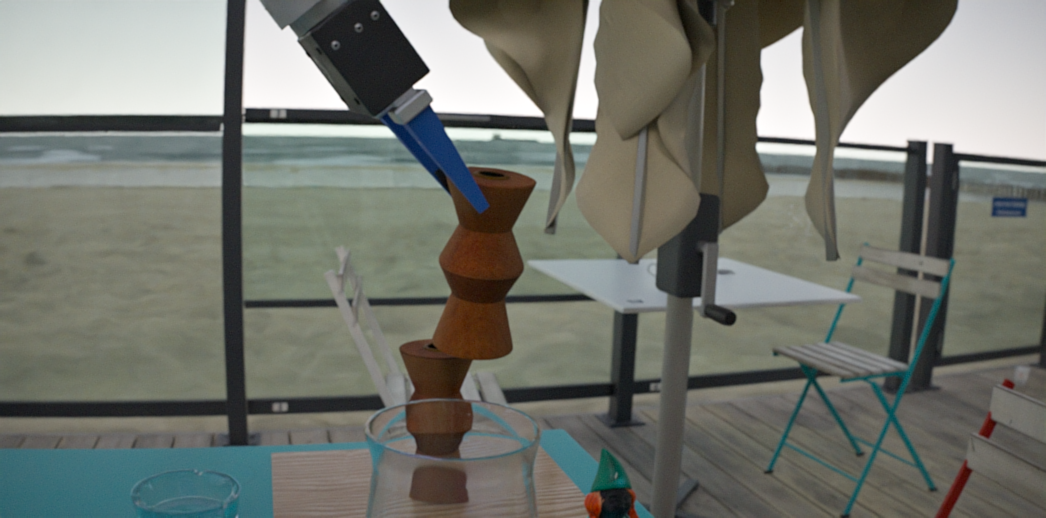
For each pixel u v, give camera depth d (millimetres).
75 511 704
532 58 1454
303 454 896
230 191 2670
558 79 1468
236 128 2649
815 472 2716
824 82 1289
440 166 623
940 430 3112
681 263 1378
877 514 2365
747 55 1591
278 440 2881
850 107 1310
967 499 2434
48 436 2697
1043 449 2840
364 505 777
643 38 1156
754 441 3032
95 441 2704
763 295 2009
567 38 1459
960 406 3422
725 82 1604
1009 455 967
